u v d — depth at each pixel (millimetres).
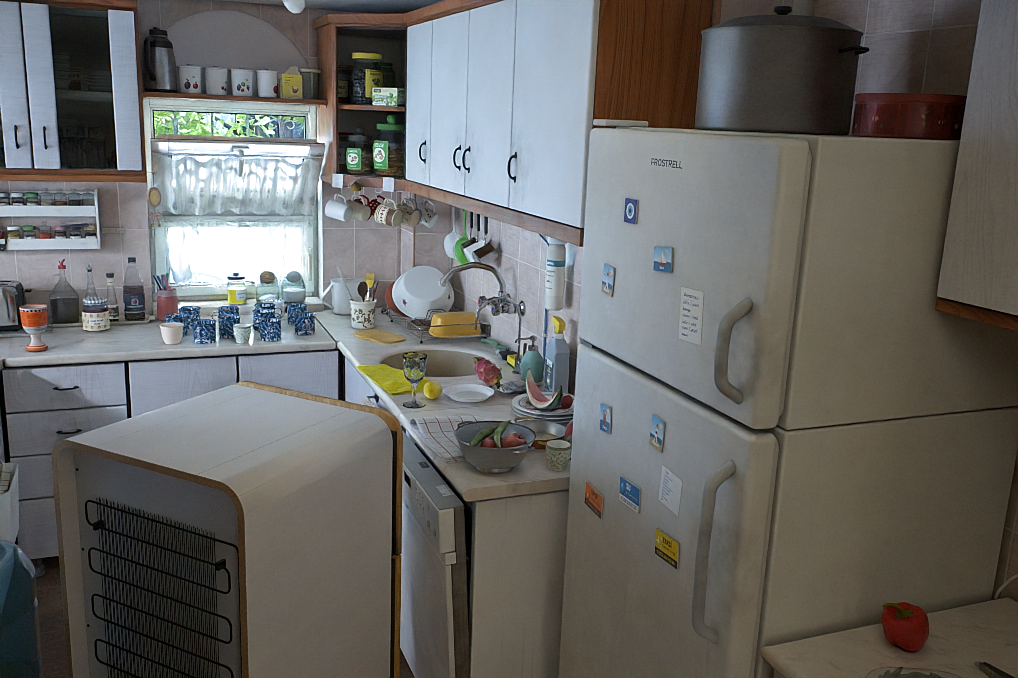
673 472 1816
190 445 1955
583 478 2197
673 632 1847
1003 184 1478
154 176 3864
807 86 1797
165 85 3692
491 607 2439
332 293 4223
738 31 1818
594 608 2177
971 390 1739
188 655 1978
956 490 1786
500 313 3726
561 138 2344
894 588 1785
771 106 1811
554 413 2797
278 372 3694
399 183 3745
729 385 1575
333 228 4244
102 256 3908
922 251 1614
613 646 2095
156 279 3931
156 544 1934
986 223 1511
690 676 1796
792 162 1469
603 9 2160
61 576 2060
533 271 3390
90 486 2021
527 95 2532
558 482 2403
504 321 3689
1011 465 1828
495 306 3444
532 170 2525
